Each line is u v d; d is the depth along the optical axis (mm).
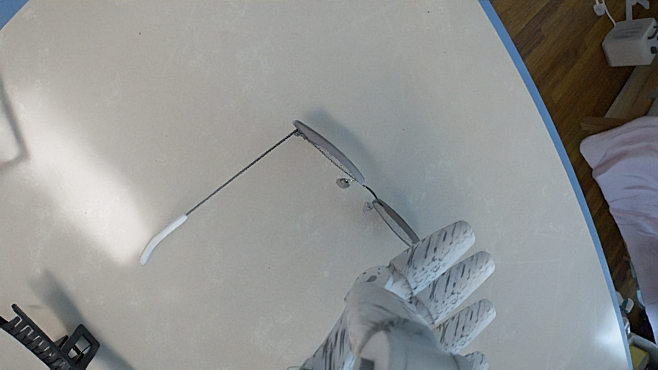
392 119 274
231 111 236
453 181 299
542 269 353
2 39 179
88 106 206
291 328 269
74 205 209
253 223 250
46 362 180
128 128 216
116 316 225
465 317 133
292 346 271
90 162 210
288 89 246
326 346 97
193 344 246
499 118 307
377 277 114
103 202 216
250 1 230
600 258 394
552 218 348
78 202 210
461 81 289
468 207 307
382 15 261
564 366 405
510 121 312
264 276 257
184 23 219
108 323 224
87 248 215
